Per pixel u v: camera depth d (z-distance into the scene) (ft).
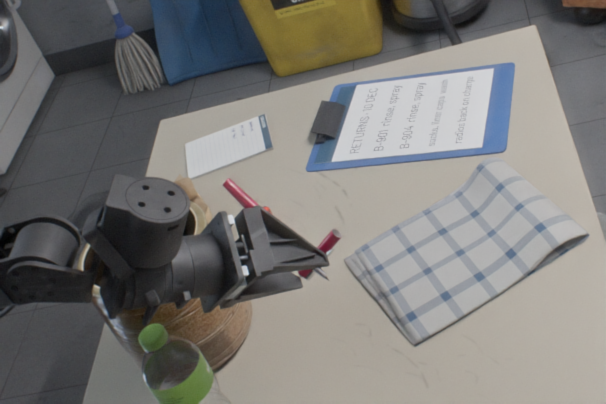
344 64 10.095
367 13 9.726
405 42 10.100
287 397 3.582
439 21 9.752
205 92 10.456
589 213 3.902
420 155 4.509
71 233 2.821
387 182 4.434
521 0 10.112
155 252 2.652
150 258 2.661
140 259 2.658
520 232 3.826
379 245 4.069
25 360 7.801
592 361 3.323
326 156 4.709
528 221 3.841
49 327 8.046
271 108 5.234
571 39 9.263
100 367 3.995
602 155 7.799
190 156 5.051
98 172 9.772
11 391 7.556
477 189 4.119
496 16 9.997
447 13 9.025
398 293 3.811
